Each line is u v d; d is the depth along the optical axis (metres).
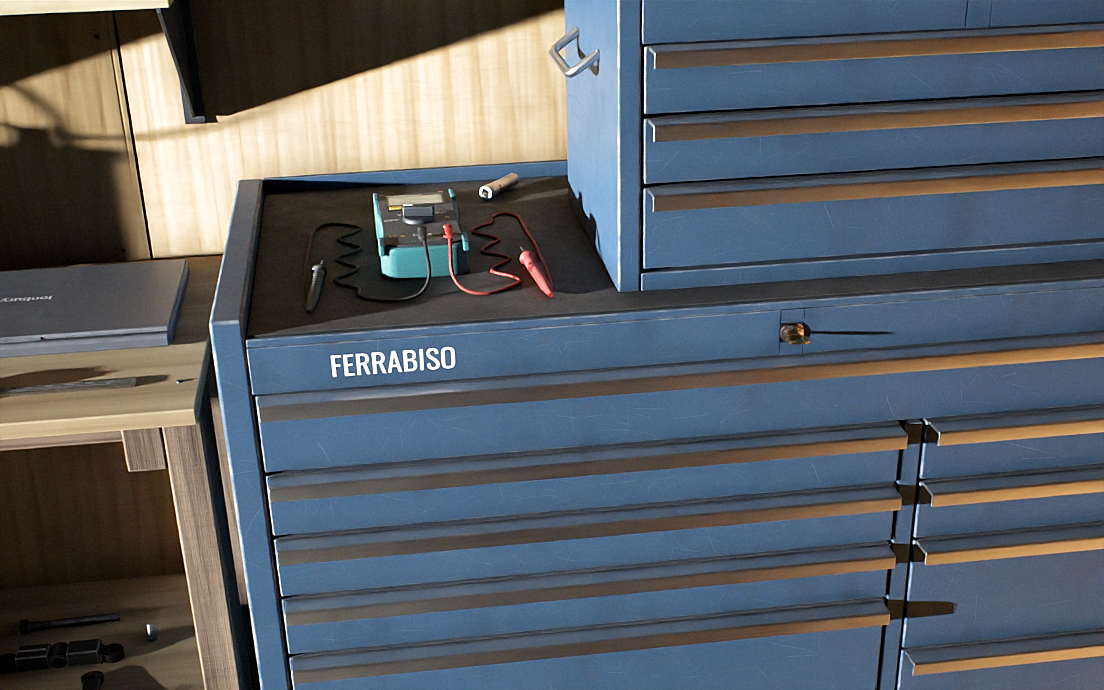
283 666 1.433
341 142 1.704
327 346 1.287
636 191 1.311
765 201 1.308
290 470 1.347
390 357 1.301
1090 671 1.587
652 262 1.345
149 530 1.897
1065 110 1.310
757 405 1.377
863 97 1.302
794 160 1.320
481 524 1.386
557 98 1.717
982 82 1.312
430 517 1.381
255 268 1.443
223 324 1.264
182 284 1.584
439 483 1.338
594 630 1.463
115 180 1.686
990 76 1.310
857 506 1.416
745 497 1.425
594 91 1.389
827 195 1.314
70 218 1.698
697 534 1.433
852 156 1.326
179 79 1.562
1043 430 1.408
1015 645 1.543
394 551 1.364
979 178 1.328
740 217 1.337
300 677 1.413
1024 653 1.532
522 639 1.451
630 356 1.335
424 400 1.298
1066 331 1.389
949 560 1.462
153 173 1.689
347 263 1.441
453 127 1.715
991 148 1.342
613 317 1.314
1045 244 1.400
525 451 1.373
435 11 1.652
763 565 1.439
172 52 1.505
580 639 1.449
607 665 1.490
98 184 1.685
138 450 1.361
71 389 1.358
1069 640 1.549
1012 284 1.361
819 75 1.287
